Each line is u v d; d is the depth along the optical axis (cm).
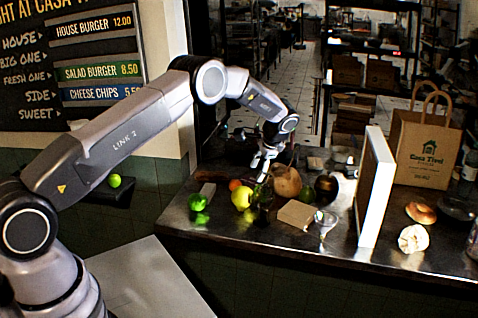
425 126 93.6
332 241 86.1
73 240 171.6
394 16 849.7
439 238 78.9
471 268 67.4
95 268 86.9
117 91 108.7
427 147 97.0
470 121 305.3
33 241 43.7
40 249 45.2
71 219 162.4
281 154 131.1
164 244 143.4
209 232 96.9
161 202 131.0
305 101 478.5
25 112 133.3
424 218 83.9
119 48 99.8
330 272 113.6
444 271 69.2
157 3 88.1
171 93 49.1
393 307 108.2
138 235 147.4
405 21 723.1
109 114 48.4
